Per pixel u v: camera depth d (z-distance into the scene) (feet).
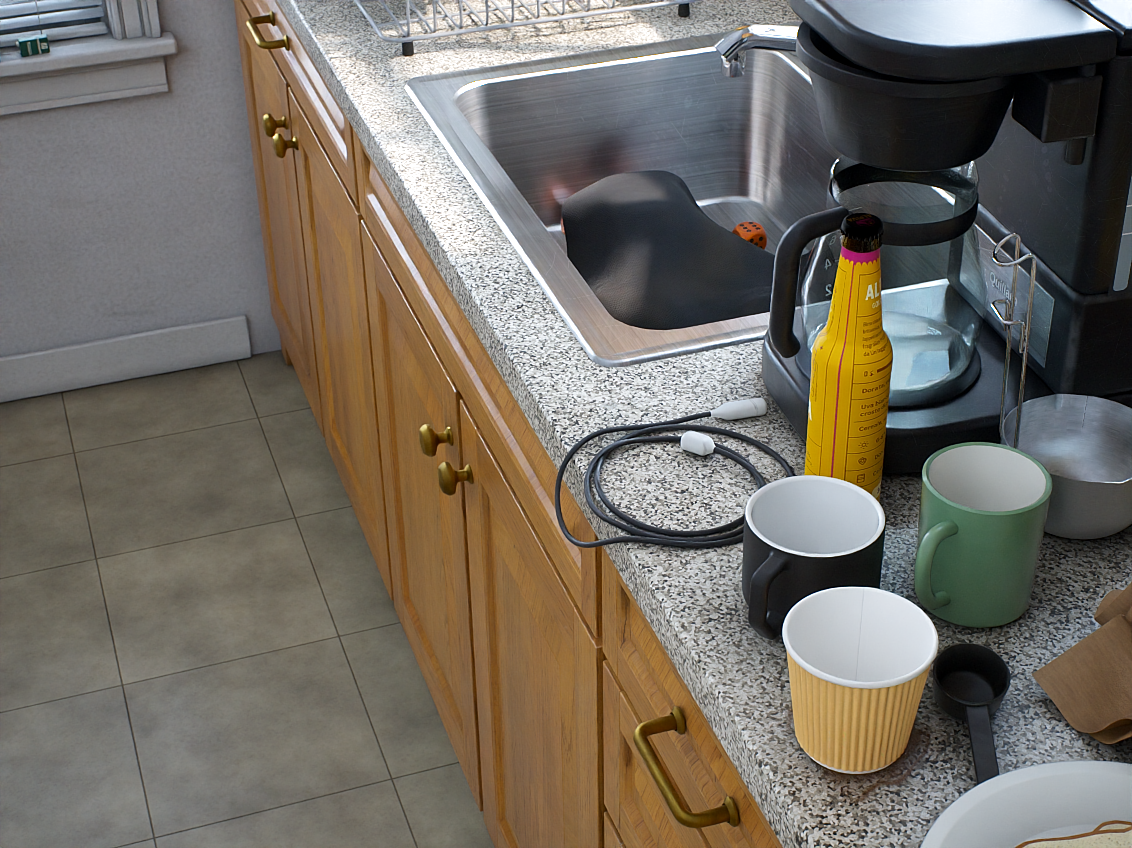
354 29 6.935
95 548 9.199
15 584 8.963
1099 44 3.904
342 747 7.968
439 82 6.474
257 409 10.262
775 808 3.568
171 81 9.755
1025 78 4.021
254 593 8.877
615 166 6.801
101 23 9.574
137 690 8.299
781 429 4.597
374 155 6.178
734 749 3.739
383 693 8.258
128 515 9.432
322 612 8.748
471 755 7.006
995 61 3.854
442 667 7.267
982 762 3.535
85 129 9.735
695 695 3.920
